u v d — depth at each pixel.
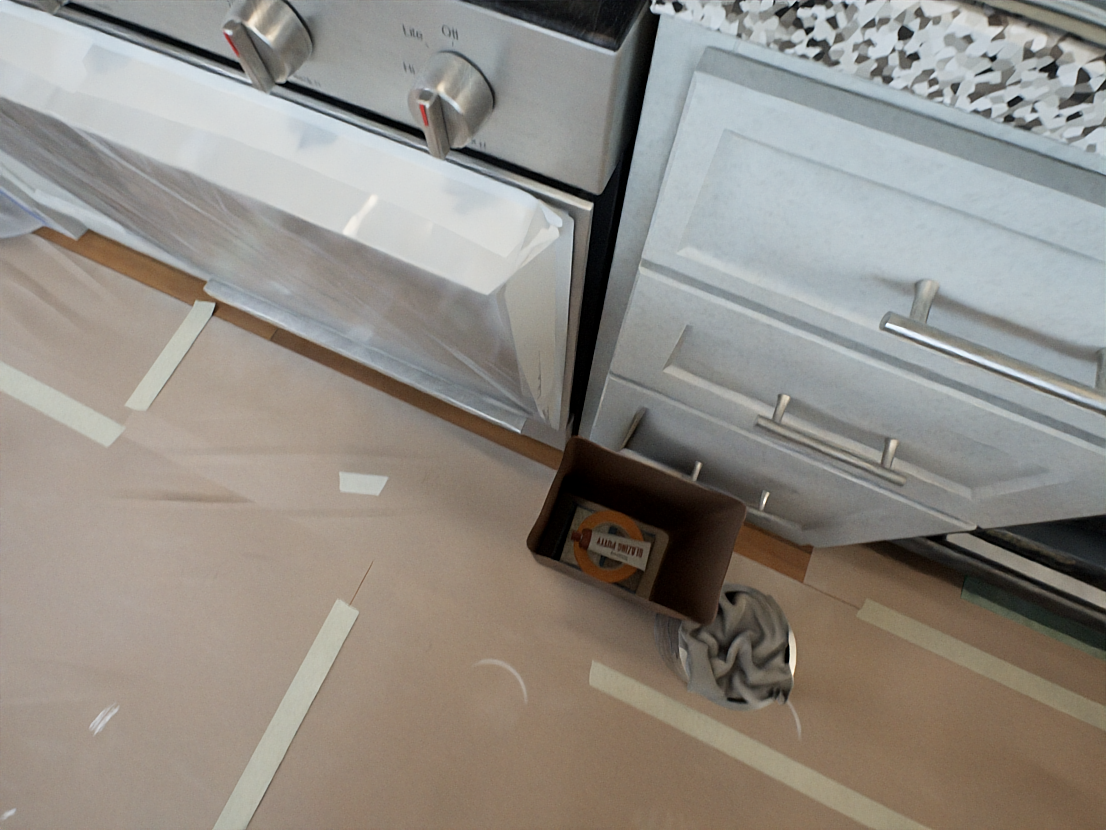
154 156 0.381
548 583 0.984
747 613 0.780
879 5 0.184
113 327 1.149
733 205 0.307
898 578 0.985
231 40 0.291
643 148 0.324
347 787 0.884
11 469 1.053
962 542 0.809
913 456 0.479
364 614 0.968
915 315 0.286
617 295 0.488
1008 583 0.807
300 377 1.112
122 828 0.866
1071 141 0.195
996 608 0.967
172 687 0.931
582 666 0.940
